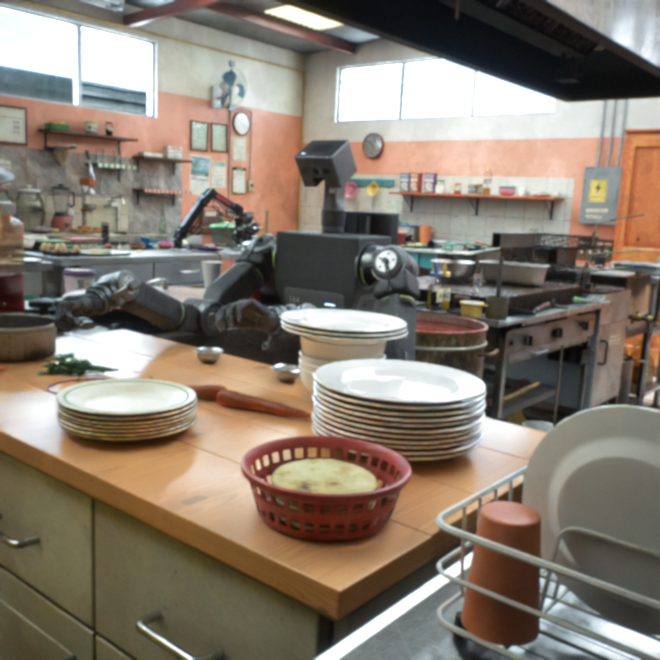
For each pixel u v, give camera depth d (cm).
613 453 55.3
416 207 776.0
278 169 845.2
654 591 55.3
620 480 55.2
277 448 88.6
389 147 789.8
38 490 102.9
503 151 706.9
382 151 794.7
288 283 197.1
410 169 775.8
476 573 56.8
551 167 678.4
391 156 789.4
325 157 182.2
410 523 81.6
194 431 109.9
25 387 129.7
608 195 637.3
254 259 199.9
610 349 390.8
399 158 783.2
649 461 53.6
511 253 413.6
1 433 105.8
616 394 410.4
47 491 101.3
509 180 706.1
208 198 469.0
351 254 184.4
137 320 219.5
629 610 58.2
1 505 110.7
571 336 347.2
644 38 312.0
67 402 103.1
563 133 668.0
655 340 580.6
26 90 786.9
